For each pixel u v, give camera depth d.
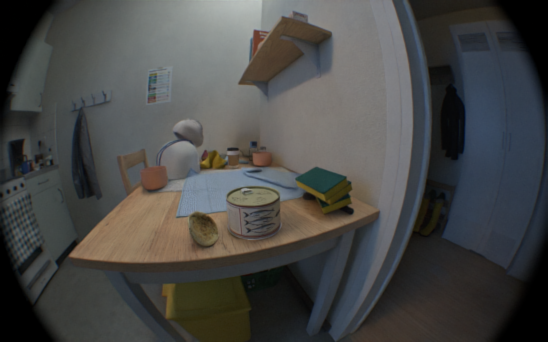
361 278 0.412
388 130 0.327
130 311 0.477
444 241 0.988
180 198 0.431
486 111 0.543
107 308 0.403
